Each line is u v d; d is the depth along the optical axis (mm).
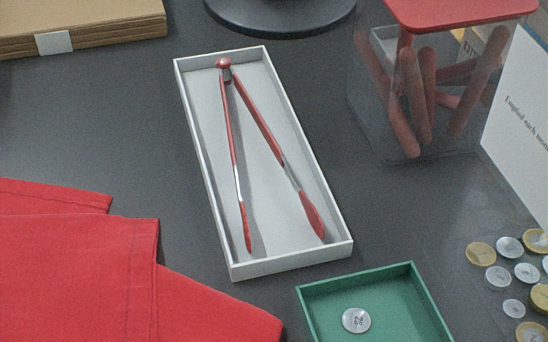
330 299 545
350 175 652
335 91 747
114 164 664
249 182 641
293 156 667
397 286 554
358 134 695
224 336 512
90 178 650
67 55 799
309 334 513
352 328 524
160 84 758
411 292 550
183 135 695
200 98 734
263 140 685
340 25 844
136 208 622
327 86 754
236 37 825
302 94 744
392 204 624
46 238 586
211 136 689
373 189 638
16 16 797
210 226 606
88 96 742
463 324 531
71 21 789
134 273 549
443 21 542
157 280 547
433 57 570
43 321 521
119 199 630
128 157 671
